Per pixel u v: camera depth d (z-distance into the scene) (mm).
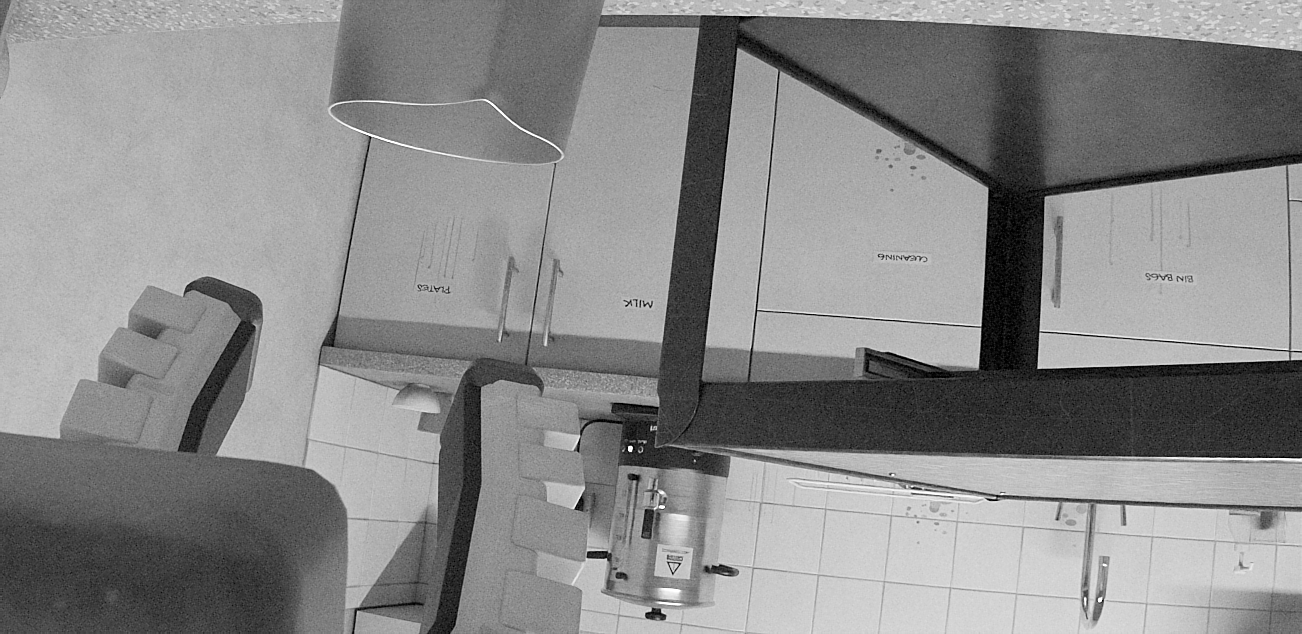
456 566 147
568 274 2069
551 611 145
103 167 1461
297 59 1941
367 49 285
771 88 2052
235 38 1744
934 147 1192
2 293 1286
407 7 281
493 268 2107
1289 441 518
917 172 1954
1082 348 1821
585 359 2026
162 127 1584
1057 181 1250
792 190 2001
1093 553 2269
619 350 2015
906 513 2386
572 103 311
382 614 2309
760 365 1948
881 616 2351
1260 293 1762
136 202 1542
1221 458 547
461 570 146
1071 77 963
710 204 906
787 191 2003
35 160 1324
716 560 2253
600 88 2135
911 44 952
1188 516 2234
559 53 298
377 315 2146
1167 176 1156
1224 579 2185
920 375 1075
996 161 1216
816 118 2019
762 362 1949
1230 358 1754
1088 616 2076
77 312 1433
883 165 1971
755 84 2061
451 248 2137
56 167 1366
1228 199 1807
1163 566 2225
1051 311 1847
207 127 1698
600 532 2538
